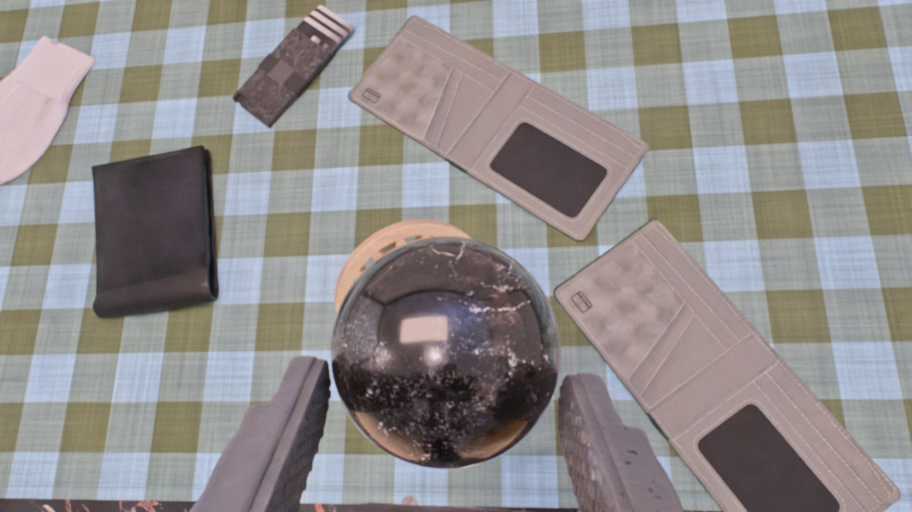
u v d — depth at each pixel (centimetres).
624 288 44.0
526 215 46.9
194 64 55.0
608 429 17.0
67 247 51.5
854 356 41.0
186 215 48.9
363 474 43.2
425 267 18.9
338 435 44.2
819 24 47.9
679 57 48.8
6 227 52.9
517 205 47.2
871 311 41.7
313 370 19.2
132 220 49.3
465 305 18.0
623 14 50.5
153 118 54.0
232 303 48.1
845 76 46.5
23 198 53.5
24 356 49.3
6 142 54.3
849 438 39.5
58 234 52.0
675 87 48.1
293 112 52.2
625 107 48.2
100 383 47.8
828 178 44.5
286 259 48.5
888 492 38.4
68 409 47.5
